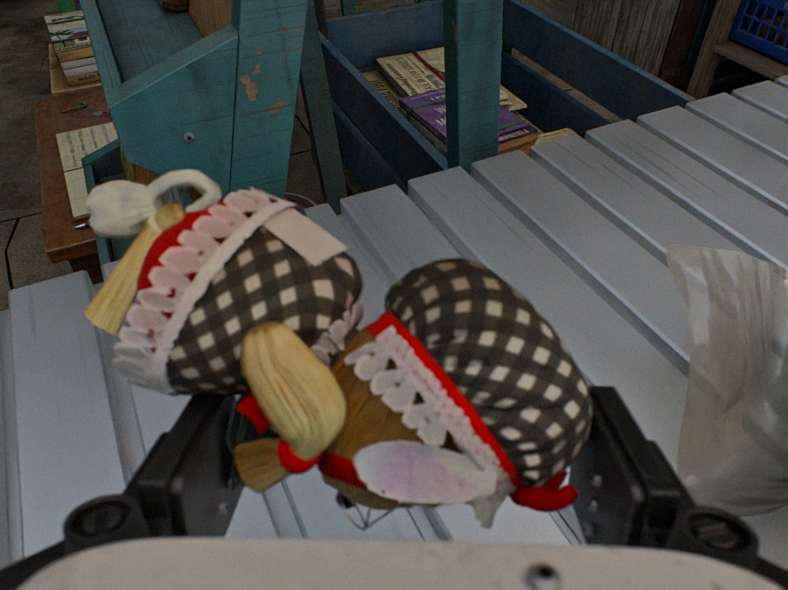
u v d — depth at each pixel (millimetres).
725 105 494
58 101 1345
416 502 121
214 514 132
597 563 76
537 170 429
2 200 1870
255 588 73
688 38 2151
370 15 1396
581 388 121
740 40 2027
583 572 75
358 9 3010
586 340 314
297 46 384
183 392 137
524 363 115
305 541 80
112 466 265
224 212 126
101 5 550
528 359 115
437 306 121
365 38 1426
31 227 1770
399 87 1358
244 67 378
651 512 108
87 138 1208
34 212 1823
